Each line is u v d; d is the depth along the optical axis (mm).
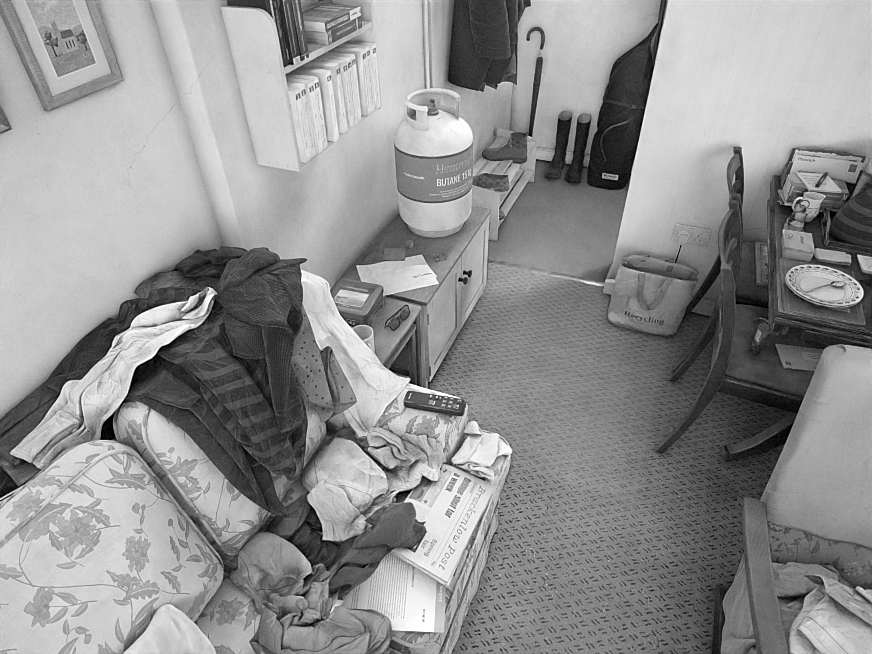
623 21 3479
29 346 1276
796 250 1862
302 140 1619
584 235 3417
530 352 2675
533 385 2517
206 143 1549
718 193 2481
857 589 1233
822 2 1965
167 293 1445
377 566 1321
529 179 3936
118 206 1401
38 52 1137
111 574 1079
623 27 3498
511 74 3325
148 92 1403
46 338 1309
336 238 2244
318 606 1225
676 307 2605
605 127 3595
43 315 1289
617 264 2880
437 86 2741
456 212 2423
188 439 1251
